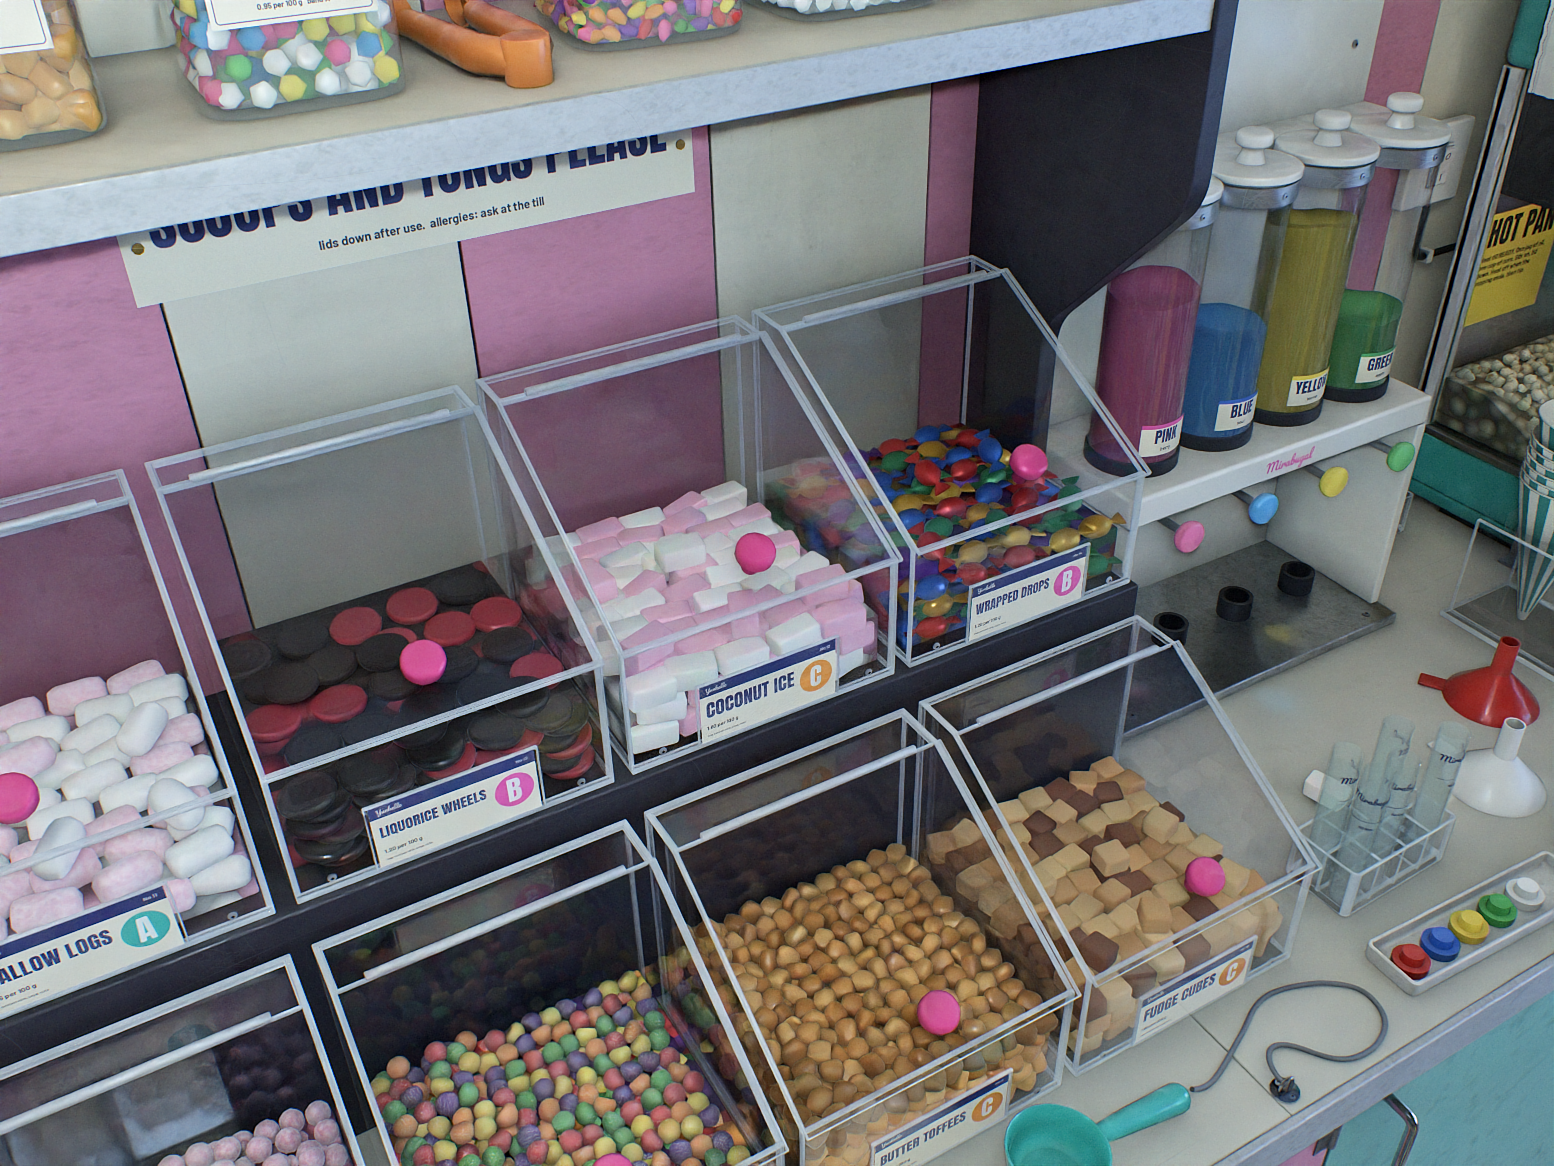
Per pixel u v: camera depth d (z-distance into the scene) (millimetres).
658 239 1059
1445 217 1530
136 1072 800
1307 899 1163
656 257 1066
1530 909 1138
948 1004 903
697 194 1057
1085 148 1049
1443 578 1542
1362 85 1310
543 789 931
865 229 1151
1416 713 1355
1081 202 1070
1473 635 1455
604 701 924
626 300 1071
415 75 765
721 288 1109
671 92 745
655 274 1073
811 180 1102
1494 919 1124
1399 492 1408
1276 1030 1057
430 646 851
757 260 1113
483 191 972
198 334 923
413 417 964
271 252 920
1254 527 1571
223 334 931
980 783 1020
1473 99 1457
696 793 988
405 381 1013
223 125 695
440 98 727
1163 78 960
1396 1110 1134
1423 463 1640
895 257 1180
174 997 858
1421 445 1635
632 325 1084
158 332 910
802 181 1098
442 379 1026
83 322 884
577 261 1035
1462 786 1258
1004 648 1099
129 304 892
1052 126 1074
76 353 891
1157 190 997
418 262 974
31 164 650
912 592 1024
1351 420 1314
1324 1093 1012
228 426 963
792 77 777
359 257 951
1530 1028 1279
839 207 1127
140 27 821
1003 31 832
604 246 1040
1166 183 987
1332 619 1464
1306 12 1229
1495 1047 1254
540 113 715
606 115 733
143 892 813
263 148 661
